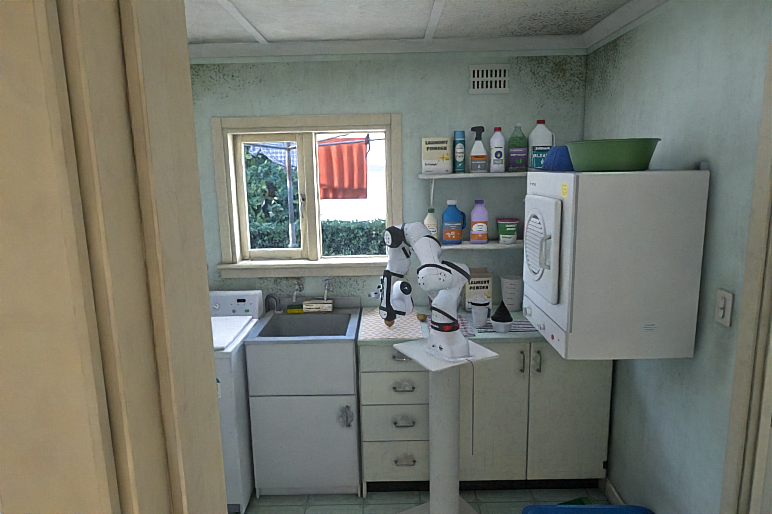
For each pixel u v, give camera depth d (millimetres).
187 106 394
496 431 2531
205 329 422
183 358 350
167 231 329
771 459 1583
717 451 1720
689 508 1890
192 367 366
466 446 2547
